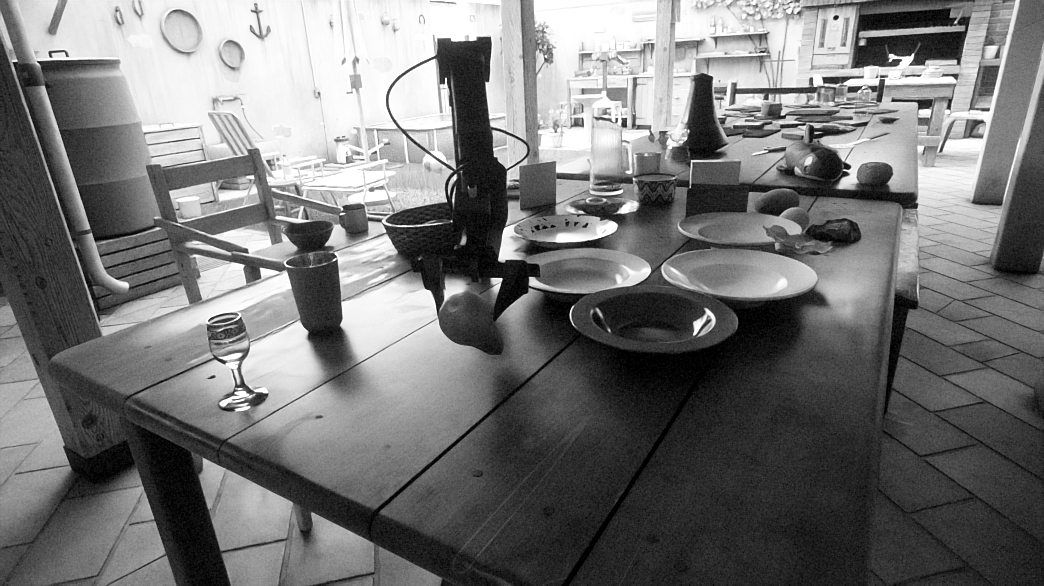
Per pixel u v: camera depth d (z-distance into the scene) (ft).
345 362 2.737
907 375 7.283
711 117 7.464
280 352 2.866
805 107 12.561
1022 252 10.190
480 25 33.062
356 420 2.276
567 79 33.503
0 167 4.999
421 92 29.901
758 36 29.436
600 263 3.611
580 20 33.833
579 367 2.590
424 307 3.316
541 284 3.232
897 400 6.787
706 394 2.337
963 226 12.991
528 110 11.864
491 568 1.587
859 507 1.729
